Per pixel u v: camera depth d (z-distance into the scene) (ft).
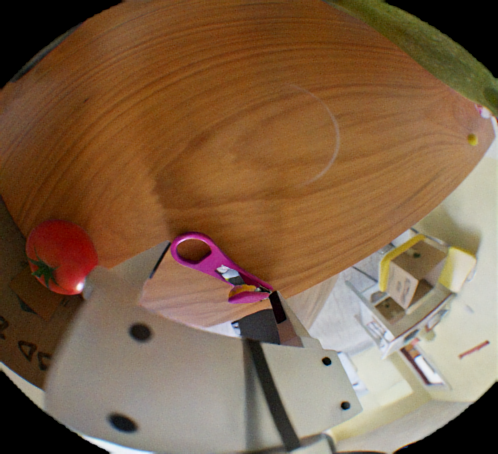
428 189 0.443
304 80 0.254
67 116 0.182
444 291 2.856
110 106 0.210
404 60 0.195
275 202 0.373
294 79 0.251
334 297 5.187
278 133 0.307
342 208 0.409
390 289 2.933
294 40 0.188
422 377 4.157
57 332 0.216
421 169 0.400
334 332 6.737
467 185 1.473
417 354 7.719
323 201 0.391
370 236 0.471
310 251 0.450
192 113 0.261
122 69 0.167
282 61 0.224
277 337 1.237
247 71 0.231
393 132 0.333
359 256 0.500
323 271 0.495
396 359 7.009
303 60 0.225
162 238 0.363
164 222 0.349
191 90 0.236
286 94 0.268
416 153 0.372
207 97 0.250
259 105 0.274
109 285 0.165
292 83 0.256
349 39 0.174
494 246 1.181
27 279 0.215
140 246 0.362
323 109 0.292
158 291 0.427
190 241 0.379
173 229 0.359
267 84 0.252
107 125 0.230
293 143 0.321
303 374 0.165
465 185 1.516
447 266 2.214
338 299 5.304
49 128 0.176
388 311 4.428
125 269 0.210
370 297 4.482
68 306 0.312
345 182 0.379
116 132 0.243
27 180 0.208
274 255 0.434
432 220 2.700
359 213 0.426
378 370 7.016
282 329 0.344
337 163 0.354
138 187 0.306
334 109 0.294
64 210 0.280
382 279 2.943
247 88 0.252
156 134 0.267
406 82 0.250
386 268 2.735
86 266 0.249
